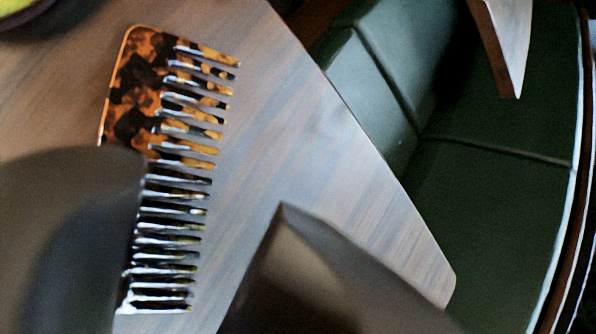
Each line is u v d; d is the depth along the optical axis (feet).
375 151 0.726
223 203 0.517
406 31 2.349
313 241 0.210
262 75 0.534
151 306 0.444
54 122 0.351
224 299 0.534
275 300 0.208
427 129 2.623
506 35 1.299
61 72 0.348
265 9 0.521
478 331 1.541
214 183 0.504
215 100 0.478
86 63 0.367
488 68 2.592
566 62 2.172
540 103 2.131
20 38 0.303
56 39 0.335
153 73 0.414
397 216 0.809
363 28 2.068
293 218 0.251
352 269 0.185
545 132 1.987
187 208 0.469
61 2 0.328
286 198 0.591
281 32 0.546
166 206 0.448
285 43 0.553
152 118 0.422
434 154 2.401
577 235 1.637
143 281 0.433
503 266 1.682
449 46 2.802
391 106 2.297
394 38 2.261
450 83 2.770
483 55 2.706
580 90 2.001
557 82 2.132
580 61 2.130
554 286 1.640
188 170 0.477
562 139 1.879
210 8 0.463
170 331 0.477
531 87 2.251
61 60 0.345
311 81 0.597
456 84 2.705
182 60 0.437
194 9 0.448
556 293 1.534
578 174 1.935
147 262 0.439
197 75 0.467
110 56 0.386
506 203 1.892
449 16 2.790
